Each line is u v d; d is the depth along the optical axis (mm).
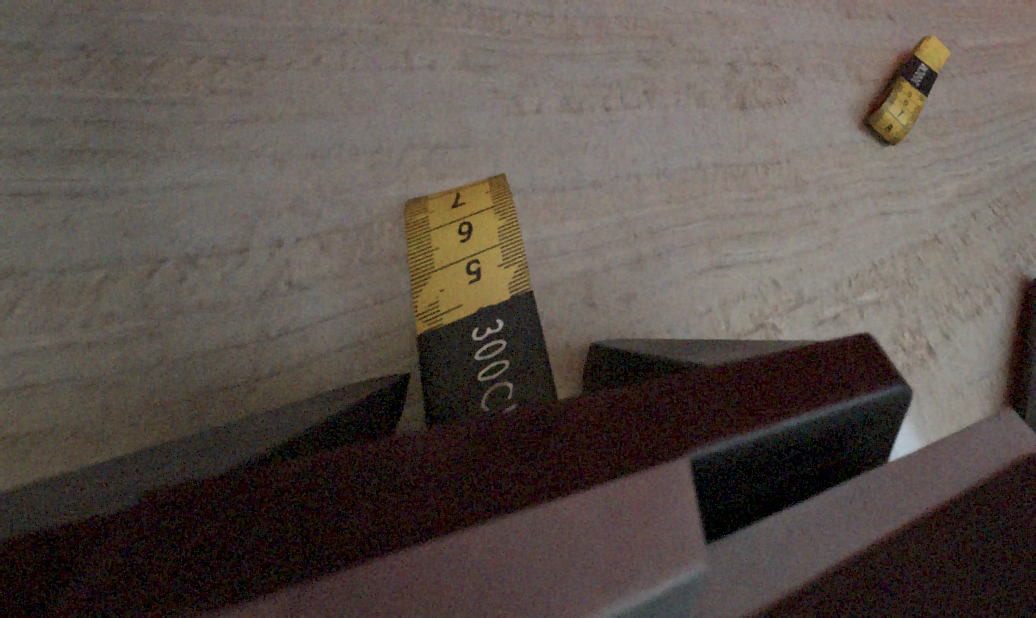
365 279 106
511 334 97
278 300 97
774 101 213
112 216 93
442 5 160
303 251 104
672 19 214
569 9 187
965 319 187
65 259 87
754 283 152
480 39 159
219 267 96
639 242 142
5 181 89
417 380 100
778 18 258
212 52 119
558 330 118
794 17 267
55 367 79
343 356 97
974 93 319
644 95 178
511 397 91
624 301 130
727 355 55
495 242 105
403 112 132
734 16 239
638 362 71
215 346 89
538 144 146
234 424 51
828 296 163
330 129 121
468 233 104
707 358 54
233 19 126
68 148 96
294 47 129
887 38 307
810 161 200
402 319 105
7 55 100
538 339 99
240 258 98
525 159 141
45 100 99
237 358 90
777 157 192
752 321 144
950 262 203
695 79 197
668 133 173
